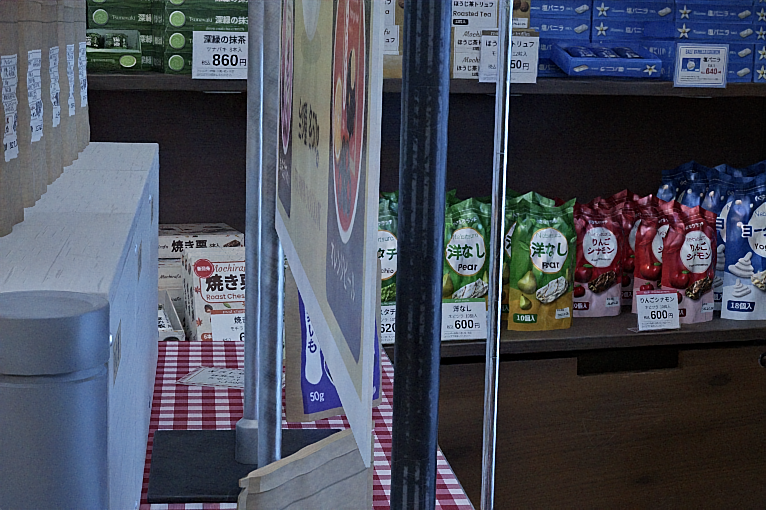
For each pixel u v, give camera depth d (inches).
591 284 108.49
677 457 107.28
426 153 16.37
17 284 22.62
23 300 21.30
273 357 28.59
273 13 27.55
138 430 33.81
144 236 36.85
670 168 121.19
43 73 35.80
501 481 102.49
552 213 103.64
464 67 100.55
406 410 16.85
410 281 16.62
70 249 26.20
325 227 14.07
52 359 20.03
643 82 104.18
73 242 27.03
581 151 118.08
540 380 102.32
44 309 20.68
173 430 40.78
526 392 102.08
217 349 51.93
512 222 106.17
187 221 107.73
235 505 35.17
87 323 20.31
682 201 115.35
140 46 92.59
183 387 46.40
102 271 24.00
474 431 101.14
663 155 120.77
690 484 108.05
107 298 22.25
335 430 41.22
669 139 120.73
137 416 33.18
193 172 107.31
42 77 34.28
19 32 31.11
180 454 38.54
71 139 41.71
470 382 100.44
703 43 107.42
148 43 98.63
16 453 20.19
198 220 108.00
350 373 11.67
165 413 43.27
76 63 44.84
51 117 36.20
